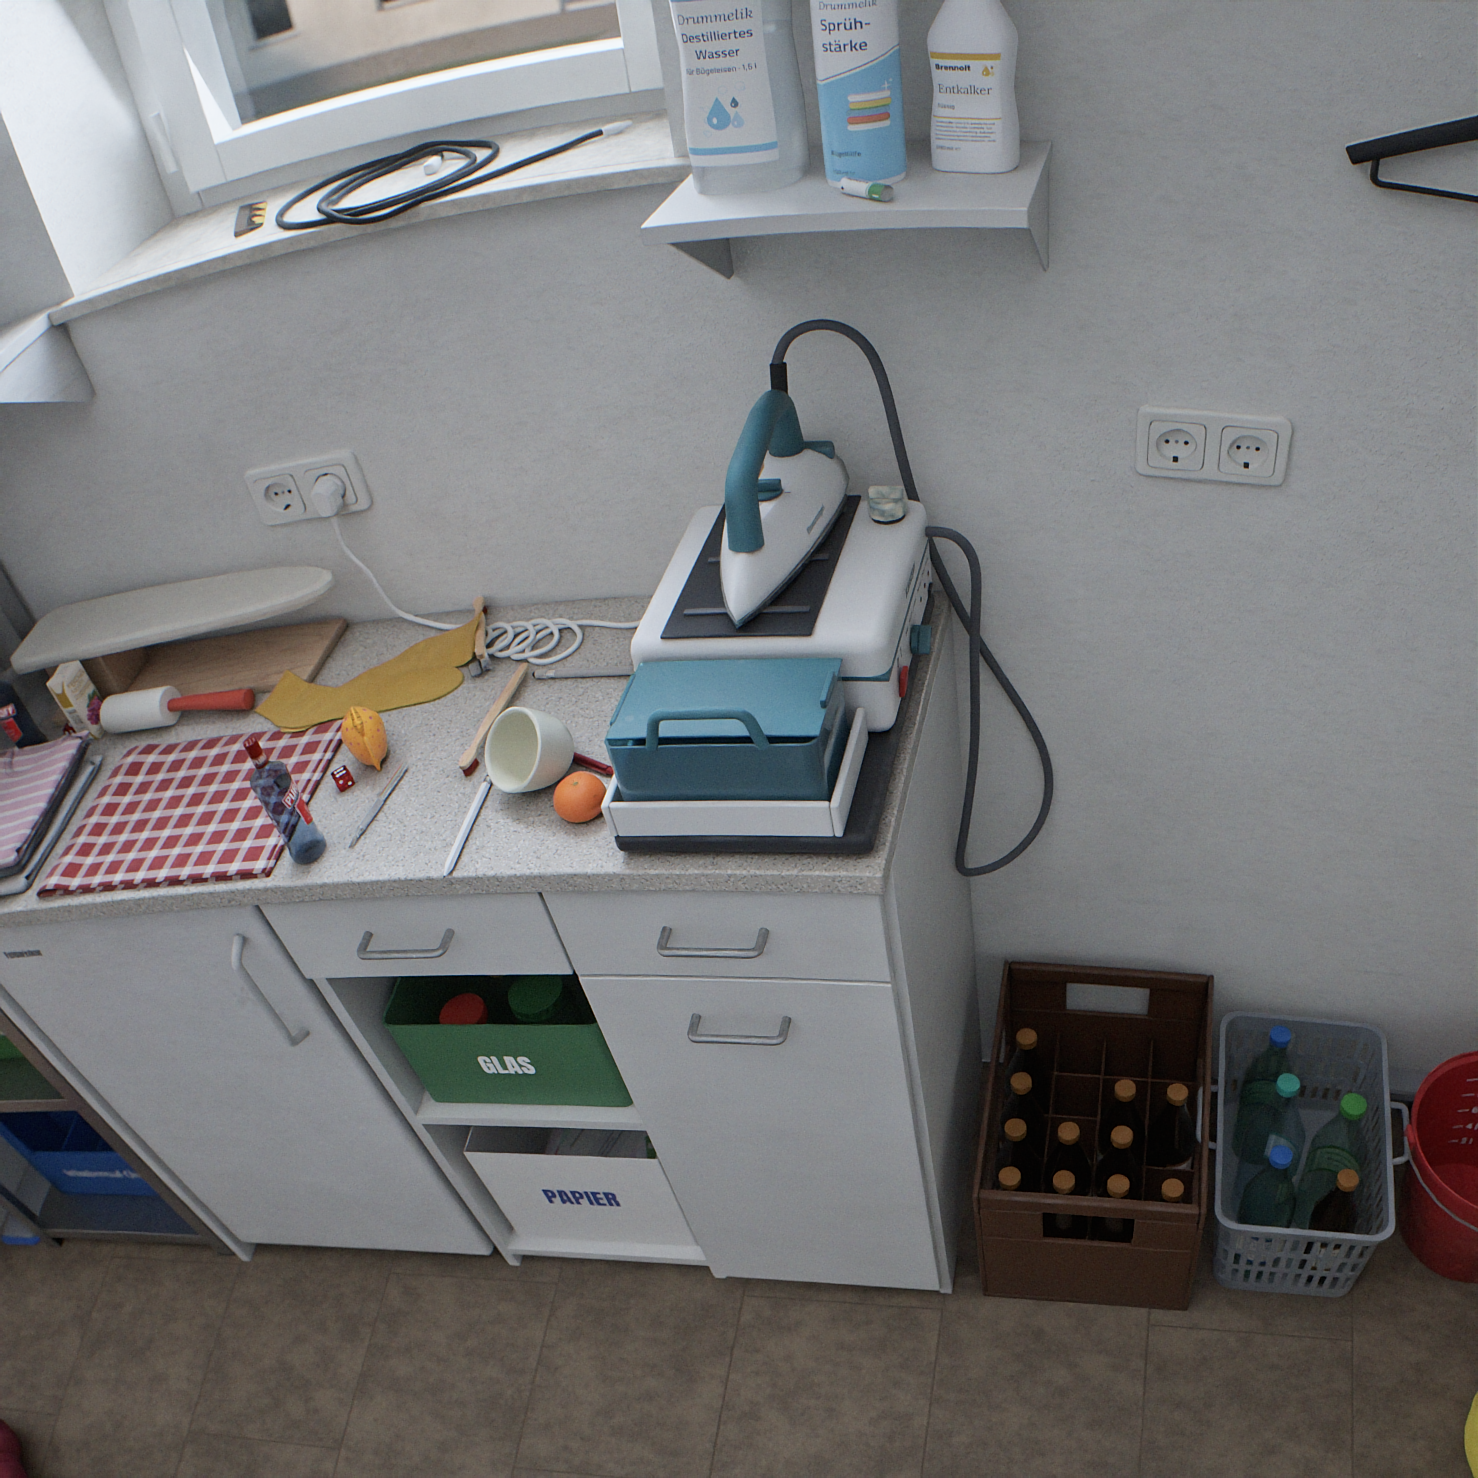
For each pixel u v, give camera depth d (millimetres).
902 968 1334
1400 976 1892
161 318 933
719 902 1225
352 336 1003
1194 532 1255
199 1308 1979
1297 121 827
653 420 1138
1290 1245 1857
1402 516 1207
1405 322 1001
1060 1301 1997
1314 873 1719
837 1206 1750
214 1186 1797
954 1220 1960
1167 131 848
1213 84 802
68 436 1040
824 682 1082
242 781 1231
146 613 1219
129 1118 1623
